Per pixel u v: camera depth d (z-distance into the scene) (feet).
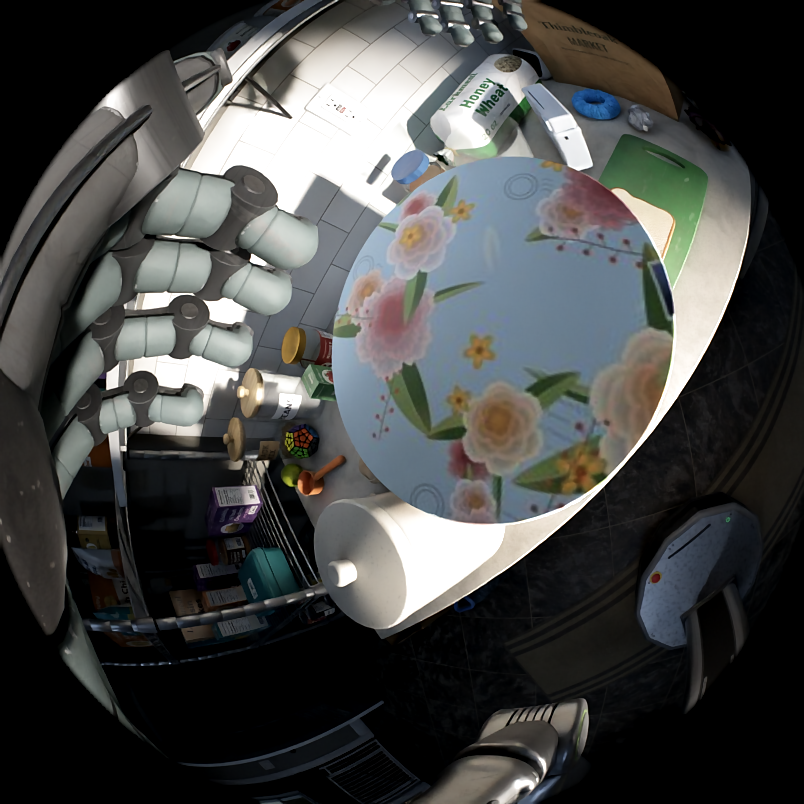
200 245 0.213
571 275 0.551
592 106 0.826
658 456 2.807
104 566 1.496
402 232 0.894
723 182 0.434
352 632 6.242
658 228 0.776
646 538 2.740
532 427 0.604
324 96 1.020
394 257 0.908
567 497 0.537
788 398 1.179
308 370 1.805
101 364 0.186
